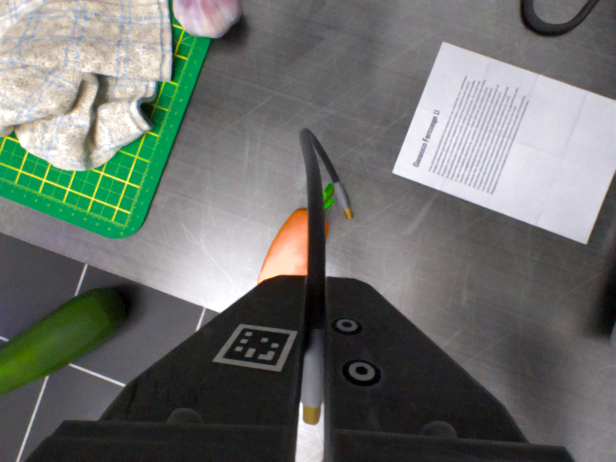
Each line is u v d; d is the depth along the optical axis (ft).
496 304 0.976
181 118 1.028
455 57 0.993
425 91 0.996
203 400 0.210
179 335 1.022
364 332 0.287
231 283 1.019
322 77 1.016
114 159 1.036
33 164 1.050
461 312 0.981
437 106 0.993
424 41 1.001
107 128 0.969
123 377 1.029
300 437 0.999
